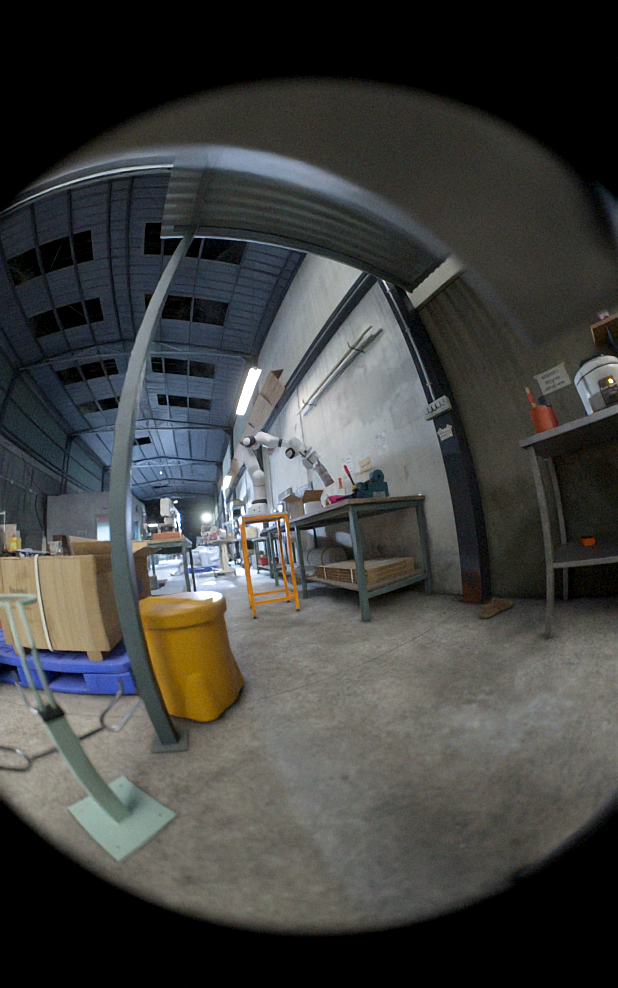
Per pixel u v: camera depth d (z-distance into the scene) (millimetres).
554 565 651
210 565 5995
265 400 4629
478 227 56
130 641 453
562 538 883
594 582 710
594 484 732
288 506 3724
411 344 1594
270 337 5356
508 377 1105
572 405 784
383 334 2034
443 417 1460
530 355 934
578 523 825
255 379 3154
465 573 1373
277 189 634
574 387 746
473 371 1319
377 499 1606
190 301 4365
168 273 636
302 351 3707
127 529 514
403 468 2032
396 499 1685
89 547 907
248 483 7830
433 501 1768
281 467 4831
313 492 2548
